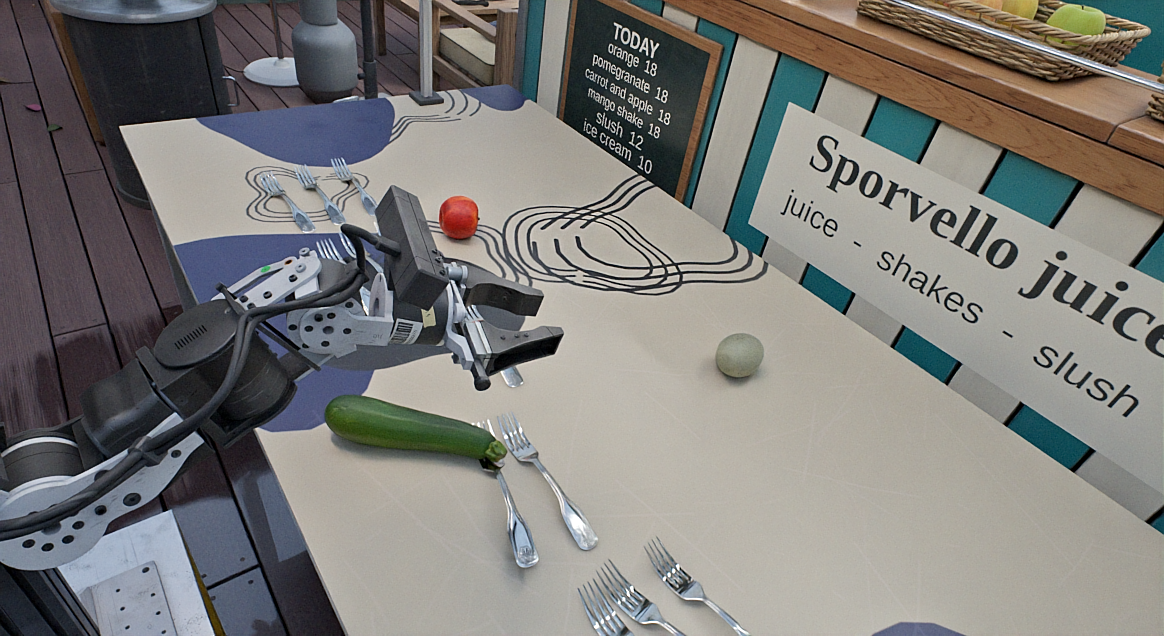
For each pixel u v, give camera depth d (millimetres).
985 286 960
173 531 964
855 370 949
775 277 1115
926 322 1048
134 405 424
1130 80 760
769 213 1234
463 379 830
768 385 899
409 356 850
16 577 663
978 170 922
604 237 1143
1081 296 866
